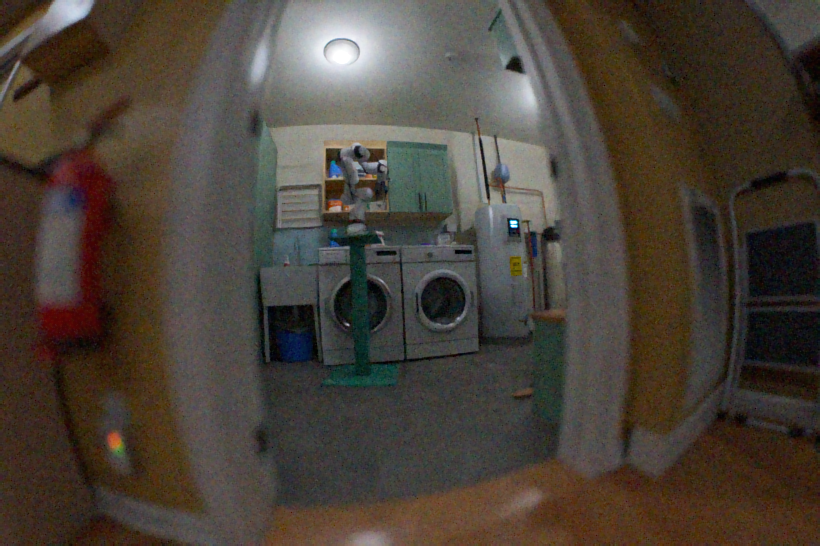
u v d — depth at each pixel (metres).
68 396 0.336
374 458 0.848
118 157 0.401
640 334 0.601
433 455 0.849
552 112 0.683
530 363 1.839
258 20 0.499
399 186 2.773
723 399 0.497
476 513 0.534
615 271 0.589
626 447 0.600
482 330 2.889
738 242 0.549
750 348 0.432
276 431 1.022
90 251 0.306
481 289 2.885
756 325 0.422
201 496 0.396
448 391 1.482
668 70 0.573
